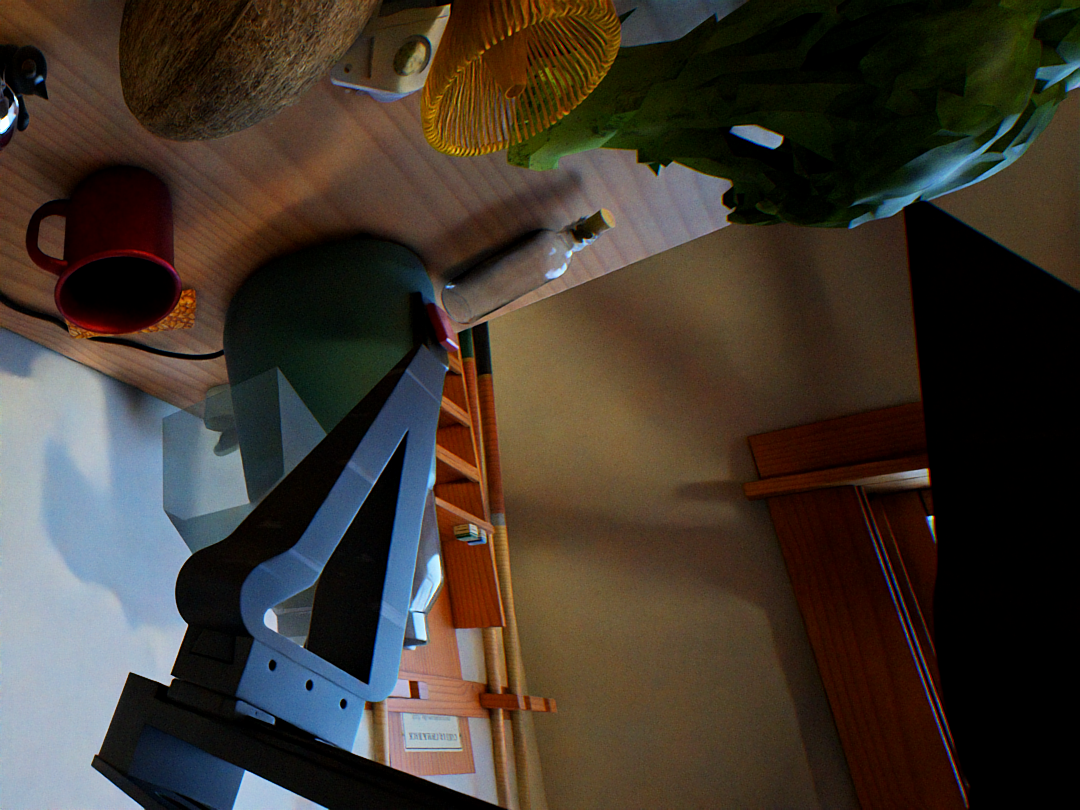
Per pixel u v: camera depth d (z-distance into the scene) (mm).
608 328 1232
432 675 944
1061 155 850
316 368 428
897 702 856
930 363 63
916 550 920
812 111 240
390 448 125
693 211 407
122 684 590
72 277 444
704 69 264
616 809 1079
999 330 61
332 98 347
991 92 200
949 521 55
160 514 674
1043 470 53
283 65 237
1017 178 875
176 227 449
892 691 861
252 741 107
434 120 261
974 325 62
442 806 81
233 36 228
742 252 1094
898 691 857
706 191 391
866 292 967
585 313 1269
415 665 917
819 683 926
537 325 1337
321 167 392
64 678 551
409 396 126
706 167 285
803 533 957
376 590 130
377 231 441
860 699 882
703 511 1067
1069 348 56
